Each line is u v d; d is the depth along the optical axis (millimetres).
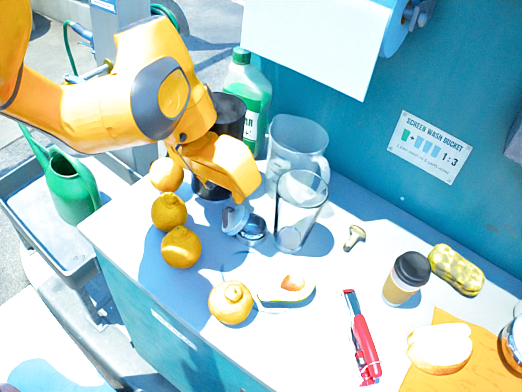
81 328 1303
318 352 585
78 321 1320
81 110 422
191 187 793
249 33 602
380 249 745
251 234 697
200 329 591
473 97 596
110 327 1327
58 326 658
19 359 596
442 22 559
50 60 2891
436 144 689
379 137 763
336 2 485
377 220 798
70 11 3241
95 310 1264
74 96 432
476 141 635
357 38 498
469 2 512
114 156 1402
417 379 560
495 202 671
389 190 820
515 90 541
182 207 691
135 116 402
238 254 701
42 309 676
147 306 734
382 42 488
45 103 399
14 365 586
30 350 613
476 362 585
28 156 2090
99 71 1095
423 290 686
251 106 774
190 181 815
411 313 650
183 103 455
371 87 712
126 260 662
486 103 586
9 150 2106
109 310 1374
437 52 594
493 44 525
